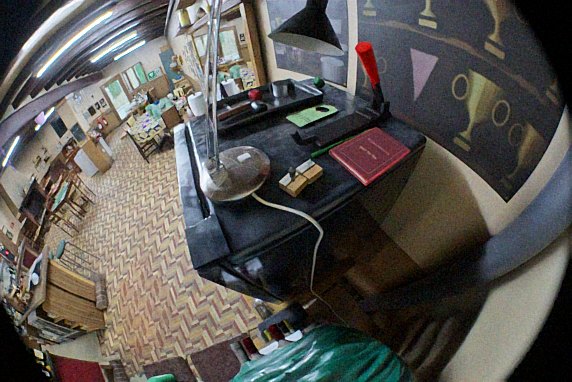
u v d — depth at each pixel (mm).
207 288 1604
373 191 307
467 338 161
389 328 656
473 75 174
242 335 936
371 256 936
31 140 2370
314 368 164
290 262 335
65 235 2259
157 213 2335
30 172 2306
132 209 2464
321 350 182
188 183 316
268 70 867
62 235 2269
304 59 608
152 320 1342
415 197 501
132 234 2133
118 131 5436
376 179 276
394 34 280
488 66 128
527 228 99
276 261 292
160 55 4394
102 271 1725
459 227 364
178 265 1792
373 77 288
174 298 1532
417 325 458
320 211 247
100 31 1106
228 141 379
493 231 244
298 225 240
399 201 579
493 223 242
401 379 109
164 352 1104
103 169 3446
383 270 878
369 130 326
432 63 249
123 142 4449
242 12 606
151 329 1268
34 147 2602
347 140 322
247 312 1425
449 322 291
